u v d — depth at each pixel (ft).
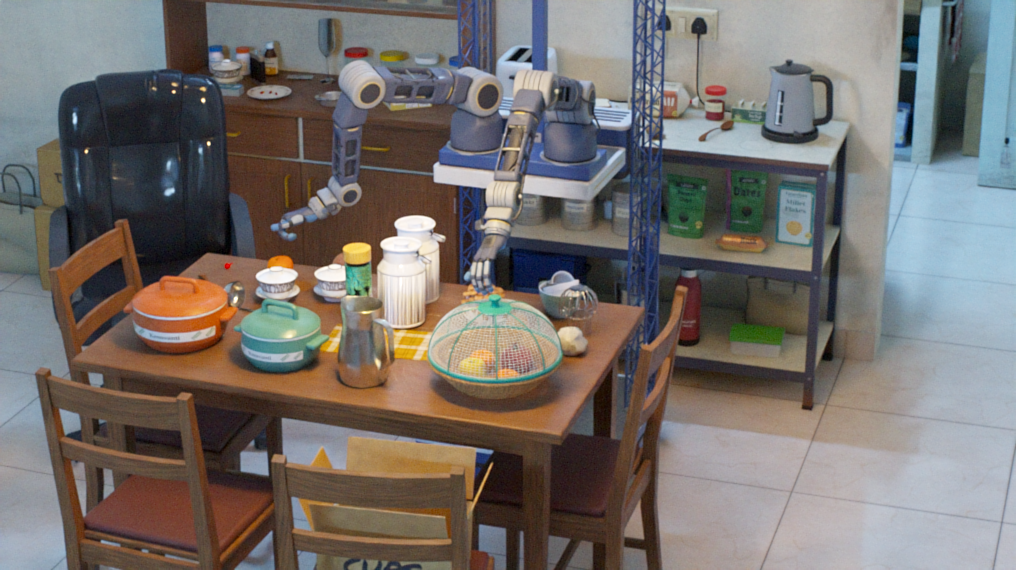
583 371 14.993
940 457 18.699
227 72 21.640
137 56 23.123
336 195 16.983
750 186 20.163
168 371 15.230
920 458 18.698
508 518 15.138
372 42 21.801
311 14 21.972
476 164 17.069
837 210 20.371
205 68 22.542
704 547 17.277
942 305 22.217
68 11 23.276
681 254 19.777
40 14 23.446
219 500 15.156
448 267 20.878
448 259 20.844
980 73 26.725
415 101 16.702
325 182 21.086
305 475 12.711
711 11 20.132
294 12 22.046
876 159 20.073
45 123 23.973
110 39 23.185
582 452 15.724
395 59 21.403
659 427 15.683
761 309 20.567
